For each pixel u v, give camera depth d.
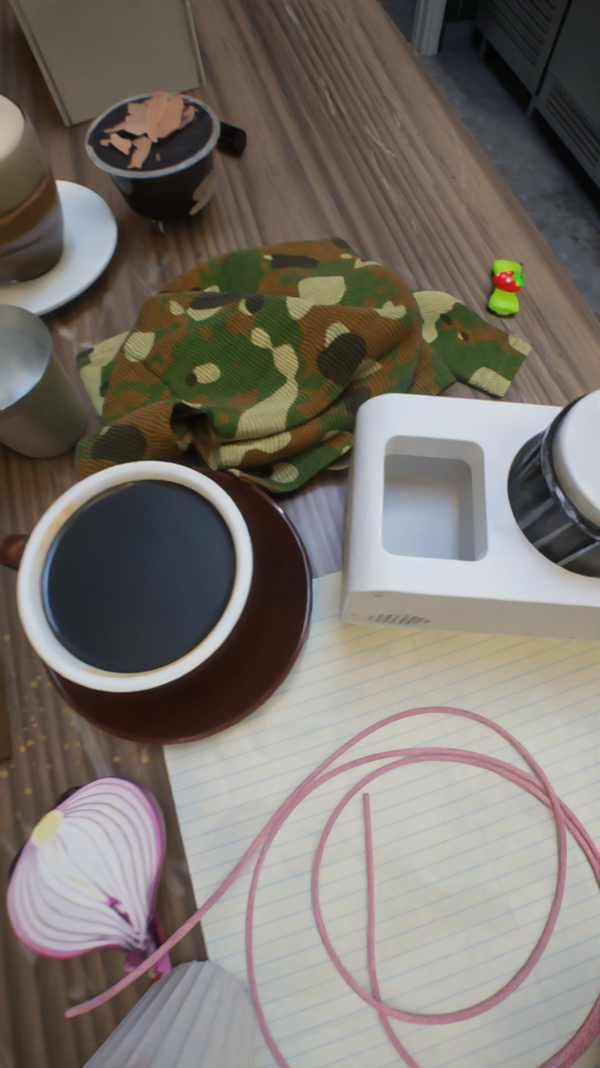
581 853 0.215
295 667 0.245
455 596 0.163
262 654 0.233
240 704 0.219
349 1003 0.198
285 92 0.402
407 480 0.218
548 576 0.164
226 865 0.216
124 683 0.171
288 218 0.350
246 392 0.278
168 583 0.191
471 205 0.353
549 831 0.218
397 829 0.220
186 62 0.385
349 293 0.273
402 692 0.240
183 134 0.291
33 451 0.264
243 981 0.201
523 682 0.241
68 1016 0.188
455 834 0.219
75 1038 0.195
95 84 0.372
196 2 0.454
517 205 0.353
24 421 0.234
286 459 0.274
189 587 0.190
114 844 0.187
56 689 0.220
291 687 0.241
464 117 1.797
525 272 0.331
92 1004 0.175
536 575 0.164
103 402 0.293
